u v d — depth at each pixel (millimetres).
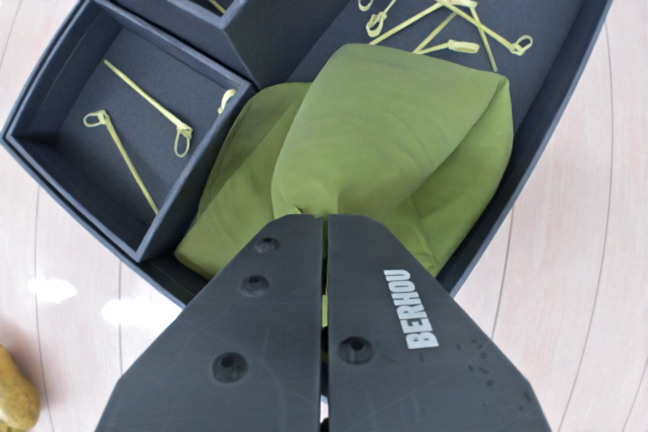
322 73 145
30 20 180
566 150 187
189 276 174
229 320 61
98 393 190
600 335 191
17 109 142
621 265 189
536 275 189
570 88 143
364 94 127
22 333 188
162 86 176
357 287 70
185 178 142
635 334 191
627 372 192
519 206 188
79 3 139
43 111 155
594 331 191
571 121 186
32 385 179
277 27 127
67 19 139
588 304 190
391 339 58
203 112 177
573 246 189
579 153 187
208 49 135
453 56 180
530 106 182
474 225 165
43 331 188
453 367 53
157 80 176
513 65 181
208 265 173
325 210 98
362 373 52
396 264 78
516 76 181
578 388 192
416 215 157
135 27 153
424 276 74
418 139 124
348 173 103
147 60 175
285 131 165
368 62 144
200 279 180
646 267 190
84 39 153
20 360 189
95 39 161
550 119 147
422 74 140
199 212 176
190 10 95
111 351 189
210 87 176
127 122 177
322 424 51
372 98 126
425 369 53
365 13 179
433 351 56
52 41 139
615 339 191
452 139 137
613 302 190
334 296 68
